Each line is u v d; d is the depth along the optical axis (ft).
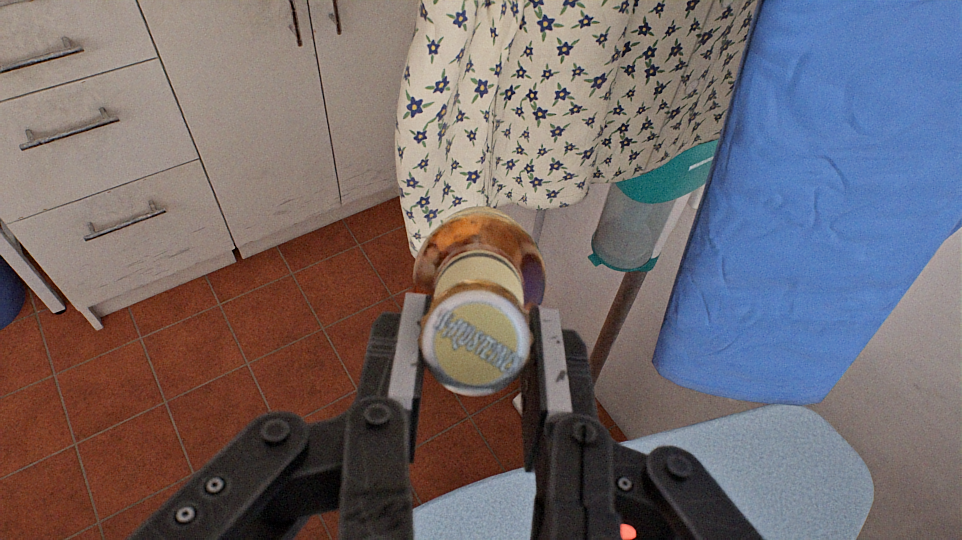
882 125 0.766
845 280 1.001
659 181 2.521
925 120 0.753
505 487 2.036
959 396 2.583
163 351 5.435
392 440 0.408
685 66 1.471
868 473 2.149
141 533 0.340
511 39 1.106
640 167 1.731
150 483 4.819
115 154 4.330
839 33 0.689
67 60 3.733
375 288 5.939
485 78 1.172
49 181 4.213
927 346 2.613
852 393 3.049
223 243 5.473
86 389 5.200
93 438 4.980
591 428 0.431
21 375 5.229
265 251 6.090
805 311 1.084
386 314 0.528
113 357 5.374
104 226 4.697
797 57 0.717
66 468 4.839
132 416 5.102
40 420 5.031
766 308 1.100
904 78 0.718
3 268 5.274
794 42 0.703
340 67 4.814
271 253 6.082
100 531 4.611
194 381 5.301
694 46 1.429
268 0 4.131
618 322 3.810
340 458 0.412
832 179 0.842
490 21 1.102
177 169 4.684
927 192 0.840
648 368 4.540
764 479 2.109
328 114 5.077
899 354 2.741
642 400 4.802
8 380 5.198
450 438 5.176
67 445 4.936
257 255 6.058
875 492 3.183
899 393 2.822
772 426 2.218
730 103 0.824
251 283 5.877
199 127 4.530
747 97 0.784
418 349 0.481
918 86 0.722
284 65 4.541
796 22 0.685
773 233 0.948
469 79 1.173
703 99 1.655
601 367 4.296
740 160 0.862
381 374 0.474
